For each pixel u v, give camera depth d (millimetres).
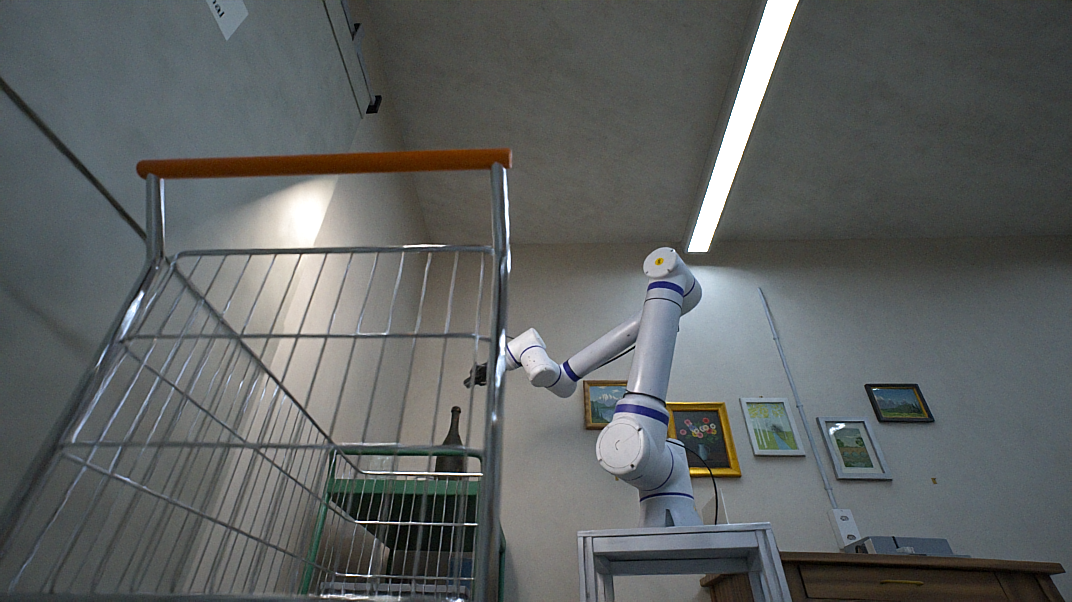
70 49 694
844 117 2457
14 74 623
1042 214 2917
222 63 1029
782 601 1119
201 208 961
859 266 2979
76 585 704
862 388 2497
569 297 2961
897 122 2470
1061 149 2574
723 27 2139
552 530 2176
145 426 821
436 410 550
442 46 2245
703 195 2637
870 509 2152
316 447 530
